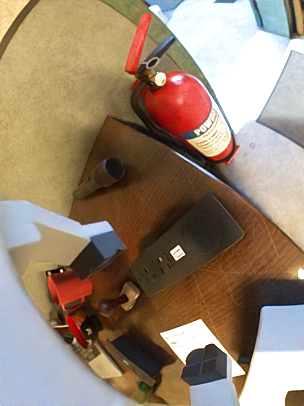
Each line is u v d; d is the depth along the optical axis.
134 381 0.310
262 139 0.702
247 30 0.554
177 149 0.586
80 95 0.249
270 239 0.145
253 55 0.605
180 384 0.214
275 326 0.102
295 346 0.067
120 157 0.282
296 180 0.612
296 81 0.491
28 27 0.078
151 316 0.252
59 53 0.157
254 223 0.156
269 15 0.291
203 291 0.194
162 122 0.301
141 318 0.268
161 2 0.776
